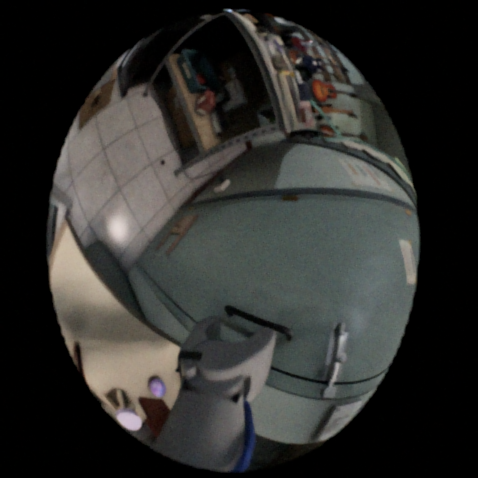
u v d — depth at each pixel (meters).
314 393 0.102
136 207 0.716
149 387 0.139
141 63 0.251
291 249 0.323
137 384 0.119
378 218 0.218
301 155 0.842
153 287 0.448
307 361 0.148
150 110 0.634
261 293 0.279
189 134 0.862
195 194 1.102
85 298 0.076
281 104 0.361
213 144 0.745
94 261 0.233
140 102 0.533
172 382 0.190
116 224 0.598
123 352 0.116
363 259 0.195
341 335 0.135
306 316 0.202
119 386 0.083
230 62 0.560
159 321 0.327
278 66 0.270
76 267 0.067
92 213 0.433
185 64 0.364
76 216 0.318
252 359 0.098
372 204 0.261
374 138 0.849
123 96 0.370
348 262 0.217
